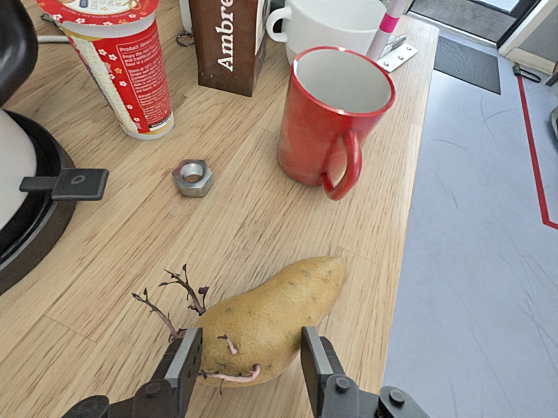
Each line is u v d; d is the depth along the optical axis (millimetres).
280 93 315
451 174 1608
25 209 169
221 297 187
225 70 282
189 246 202
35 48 190
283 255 211
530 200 1600
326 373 103
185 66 312
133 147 241
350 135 177
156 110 224
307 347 123
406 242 1304
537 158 1827
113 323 169
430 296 1177
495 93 2194
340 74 224
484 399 999
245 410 157
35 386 147
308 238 222
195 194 221
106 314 171
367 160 281
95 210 205
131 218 206
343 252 221
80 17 151
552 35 2320
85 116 250
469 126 1896
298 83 175
